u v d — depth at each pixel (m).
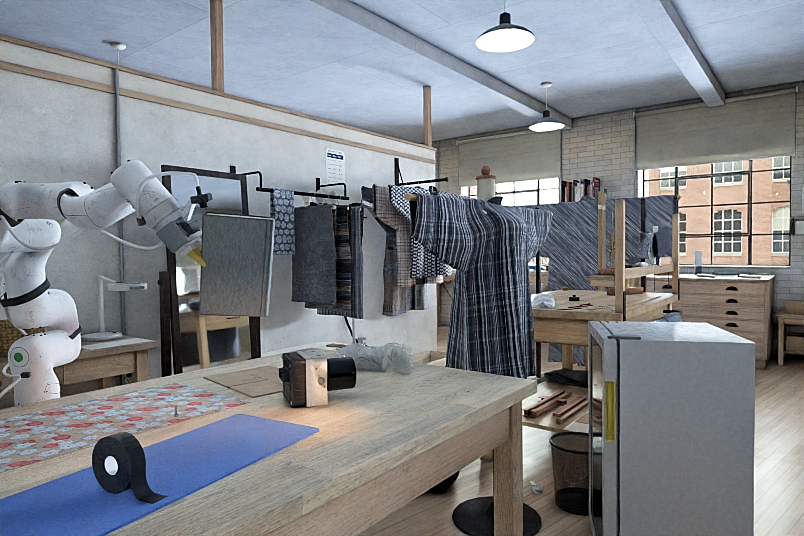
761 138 5.672
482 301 2.099
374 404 1.239
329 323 4.349
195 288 3.098
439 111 6.497
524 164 7.323
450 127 7.343
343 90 5.611
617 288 2.461
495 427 1.346
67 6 3.649
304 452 0.946
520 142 7.355
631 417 1.764
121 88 3.018
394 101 6.043
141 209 1.089
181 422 1.122
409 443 0.993
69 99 2.819
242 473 0.858
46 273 2.742
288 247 3.591
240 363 1.718
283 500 0.763
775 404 3.921
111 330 2.998
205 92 3.446
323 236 3.704
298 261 3.857
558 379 3.563
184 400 1.284
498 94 5.374
